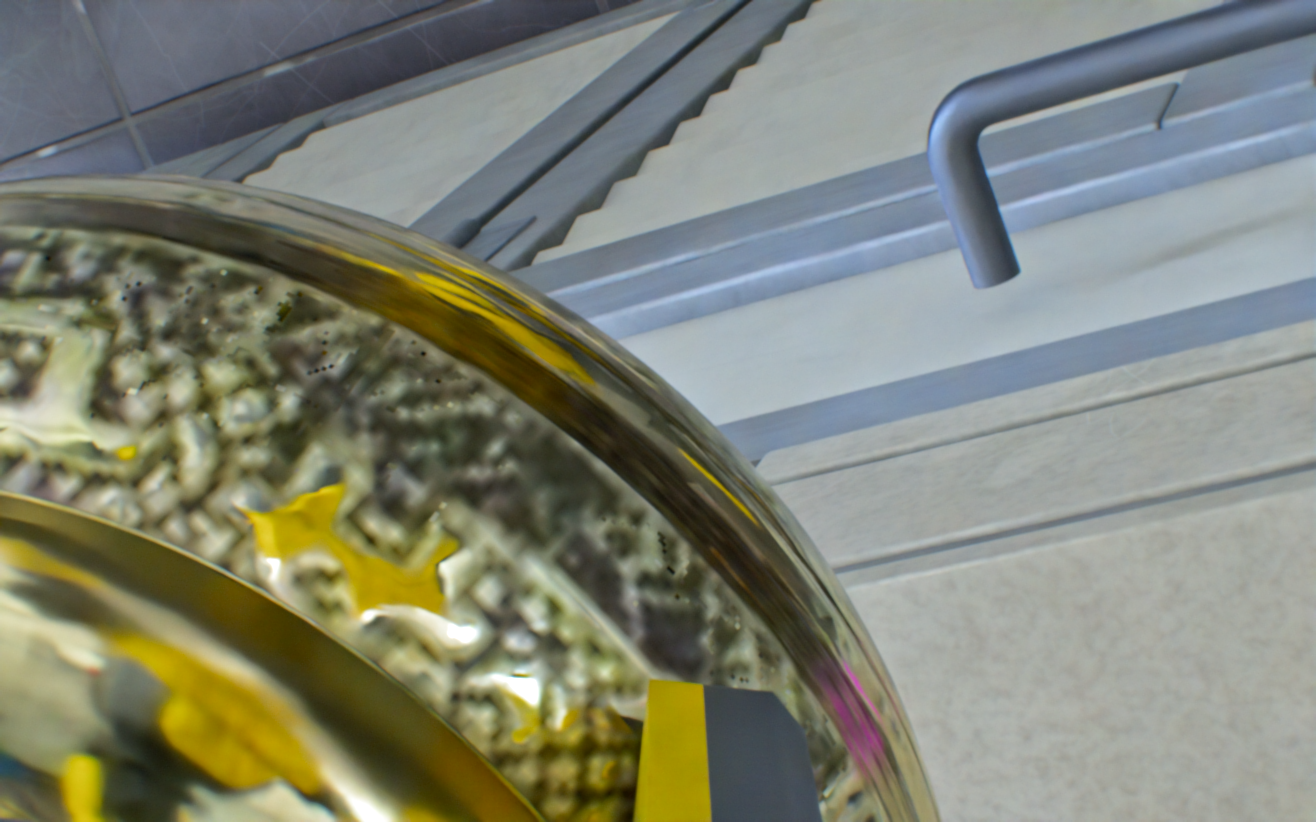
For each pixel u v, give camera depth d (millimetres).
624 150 798
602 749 145
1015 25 769
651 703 135
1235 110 557
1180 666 355
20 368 149
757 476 167
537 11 1285
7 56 1406
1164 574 350
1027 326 490
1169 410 383
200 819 140
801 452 431
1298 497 339
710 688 139
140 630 145
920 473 399
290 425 146
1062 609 358
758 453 456
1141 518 351
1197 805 363
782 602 156
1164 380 395
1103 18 727
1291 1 457
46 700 143
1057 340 475
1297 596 345
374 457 146
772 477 425
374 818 144
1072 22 752
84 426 147
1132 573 352
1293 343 388
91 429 146
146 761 141
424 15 1309
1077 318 483
